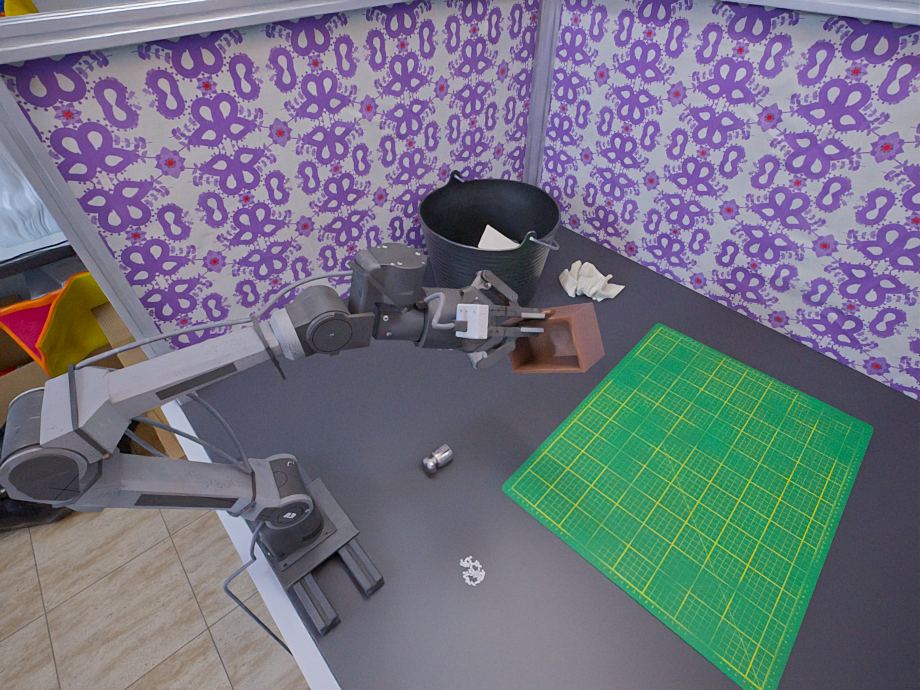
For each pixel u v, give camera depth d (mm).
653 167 1151
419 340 579
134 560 1514
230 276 971
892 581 710
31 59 596
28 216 1467
